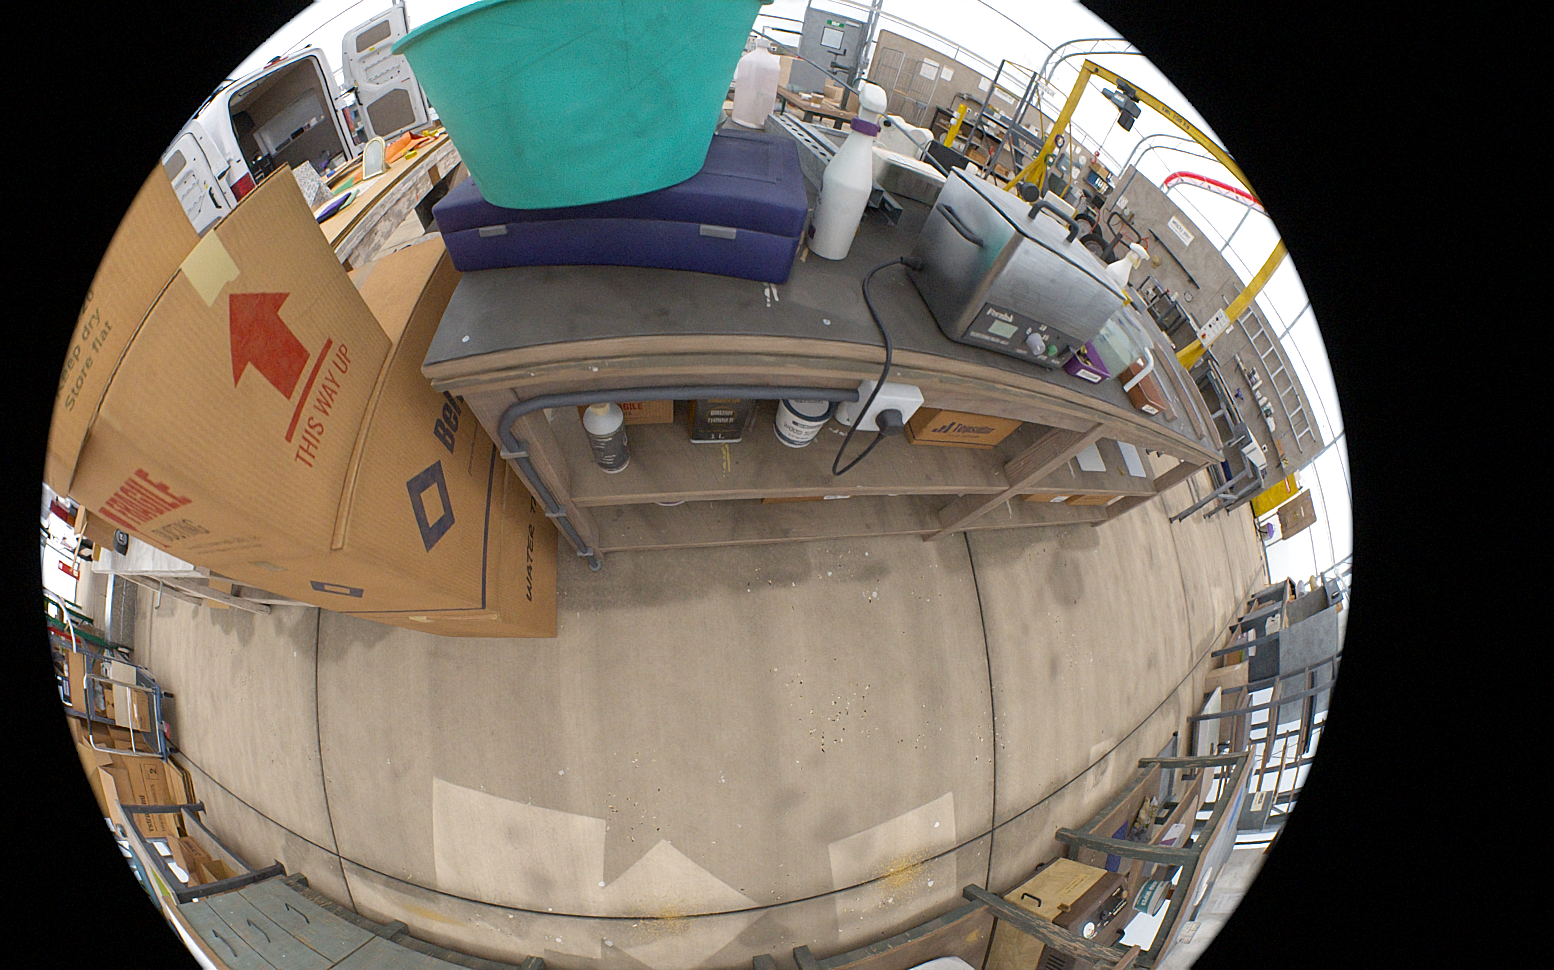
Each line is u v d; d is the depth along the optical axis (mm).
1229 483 931
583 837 952
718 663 1157
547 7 74
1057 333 349
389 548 397
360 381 338
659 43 131
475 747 1014
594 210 336
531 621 936
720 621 1198
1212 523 1673
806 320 399
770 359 422
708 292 404
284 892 463
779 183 328
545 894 865
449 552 555
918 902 878
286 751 871
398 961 476
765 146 383
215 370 127
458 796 951
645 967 784
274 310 178
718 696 1125
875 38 2299
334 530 309
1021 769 1046
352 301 292
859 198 351
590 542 1046
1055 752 1062
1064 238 266
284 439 227
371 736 972
